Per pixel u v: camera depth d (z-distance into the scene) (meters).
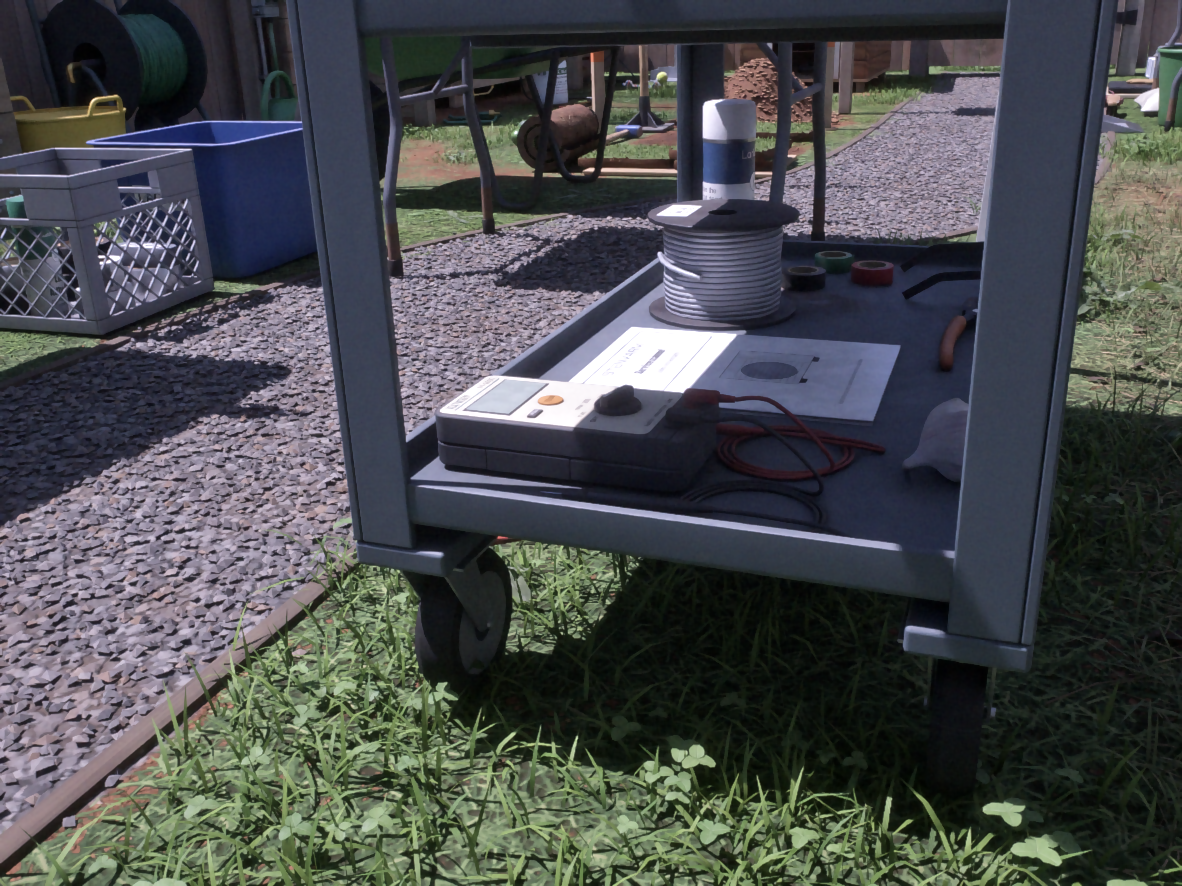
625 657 0.994
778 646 0.986
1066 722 0.886
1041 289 0.597
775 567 0.717
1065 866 0.736
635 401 0.854
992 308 0.610
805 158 3.719
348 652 0.978
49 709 0.949
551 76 2.821
